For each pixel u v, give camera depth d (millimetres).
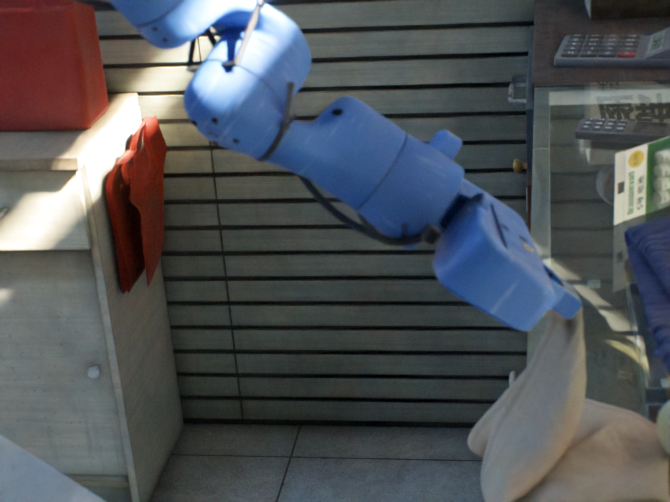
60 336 2552
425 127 2620
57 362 2578
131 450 2624
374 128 953
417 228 961
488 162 2632
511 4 2493
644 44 2075
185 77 2650
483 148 2621
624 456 1039
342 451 2858
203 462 2857
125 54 2648
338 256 2767
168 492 2762
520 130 2594
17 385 2615
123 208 2520
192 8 891
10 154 2374
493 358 2815
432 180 956
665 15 2269
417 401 2893
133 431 2635
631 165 1457
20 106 2468
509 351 2813
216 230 2784
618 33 2196
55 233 2422
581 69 2024
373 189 954
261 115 924
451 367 2839
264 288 2825
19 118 2479
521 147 2608
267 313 2850
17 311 2543
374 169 949
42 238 2430
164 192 2764
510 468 1021
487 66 2550
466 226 940
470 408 2875
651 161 1473
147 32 904
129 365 2612
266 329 2870
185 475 2816
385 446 2864
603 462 1023
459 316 2785
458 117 2603
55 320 2539
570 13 2338
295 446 2890
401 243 967
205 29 911
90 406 2611
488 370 2829
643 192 1482
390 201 955
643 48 2055
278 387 2924
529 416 1053
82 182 2390
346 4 2539
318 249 2767
